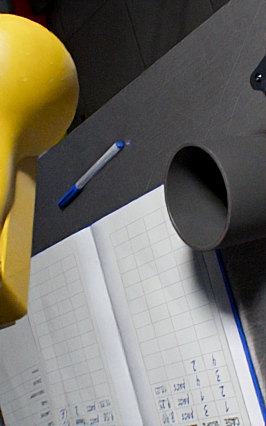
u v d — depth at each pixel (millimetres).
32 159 128
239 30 856
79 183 1090
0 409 1356
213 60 890
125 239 1022
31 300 1209
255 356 901
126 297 1036
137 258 1009
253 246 881
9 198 115
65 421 1182
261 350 893
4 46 121
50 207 1166
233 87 873
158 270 982
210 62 894
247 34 849
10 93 120
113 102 1029
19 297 108
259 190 786
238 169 779
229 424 924
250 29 845
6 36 122
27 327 1253
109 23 2614
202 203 854
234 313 913
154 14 2450
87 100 2753
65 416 1180
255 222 793
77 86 128
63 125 128
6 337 1306
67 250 1121
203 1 2293
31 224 119
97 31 2665
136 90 992
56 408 1195
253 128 860
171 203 839
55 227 1163
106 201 1066
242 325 909
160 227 969
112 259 1047
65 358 1160
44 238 1188
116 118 1028
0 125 120
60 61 125
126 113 1012
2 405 1345
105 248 1056
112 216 1036
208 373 939
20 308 108
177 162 830
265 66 757
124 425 1075
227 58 874
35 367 1251
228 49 872
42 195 1178
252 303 894
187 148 815
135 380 1046
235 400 911
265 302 879
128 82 2581
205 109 909
